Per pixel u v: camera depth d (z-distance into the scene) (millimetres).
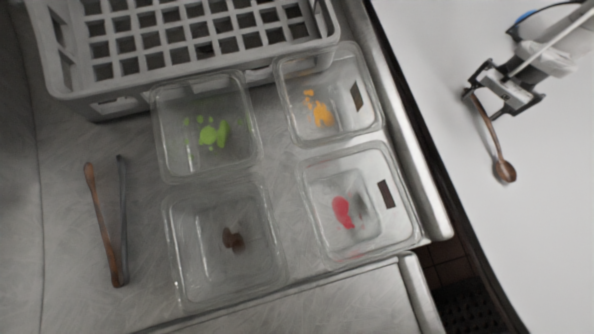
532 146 759
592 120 779
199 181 581
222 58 637
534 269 686
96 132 598
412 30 833
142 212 563
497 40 833
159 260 543
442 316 1344
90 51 633
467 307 1365
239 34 653
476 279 1394
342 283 526
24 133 571
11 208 507
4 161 519
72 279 531
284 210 573
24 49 636
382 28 837
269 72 614
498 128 768
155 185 576
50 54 533
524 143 760
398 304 520
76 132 597
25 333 496
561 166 748
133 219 559
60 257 539
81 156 585
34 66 628
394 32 829
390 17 841
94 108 554
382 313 516
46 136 593
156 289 531
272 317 508
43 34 537
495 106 783
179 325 490
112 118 607
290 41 653
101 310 521
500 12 855
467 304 1364
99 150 590
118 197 568
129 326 516
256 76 610
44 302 523
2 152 521
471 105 782
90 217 558
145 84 525
